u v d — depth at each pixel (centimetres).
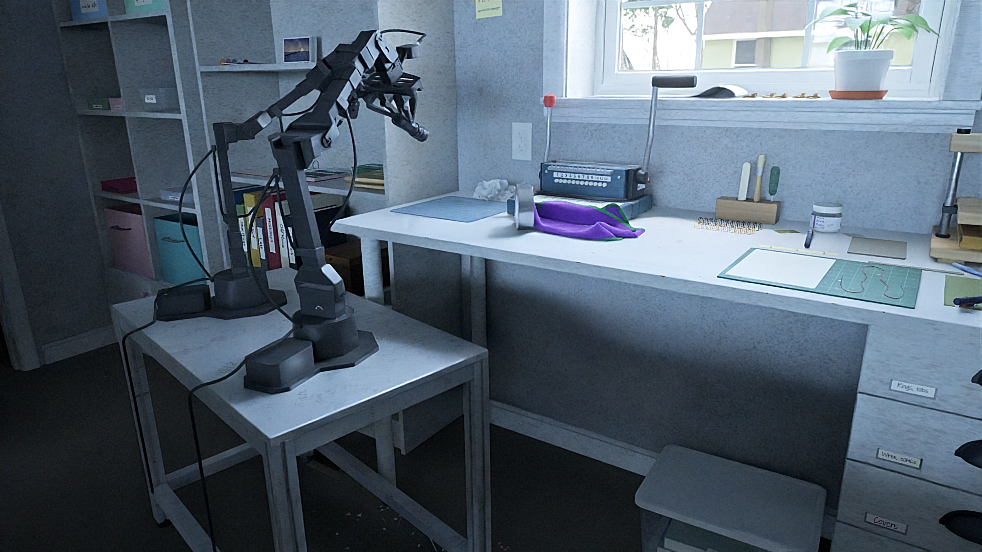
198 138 235.0
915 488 101.9
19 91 261.6
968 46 130.0
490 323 221.8
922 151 139.9
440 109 200.3
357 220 163.6
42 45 265.7
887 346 99.1
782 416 172.0
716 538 161.4
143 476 203.0
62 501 191.3
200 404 247.9
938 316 94.3
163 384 264.7
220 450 216.8
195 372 123.2
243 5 233.7
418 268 203.5
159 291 154.2
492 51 194.3
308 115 122.1
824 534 172.3
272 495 105.5
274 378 114.3
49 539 175.4
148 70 257.5
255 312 152.3
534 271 205.9
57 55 270.7
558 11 177.8
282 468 103.0
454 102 205.6
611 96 175.1
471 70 200.3
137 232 274.5
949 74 133.1
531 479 199.1
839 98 145.5
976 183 135.9
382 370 123.2
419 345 134.5
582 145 185.3
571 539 173.0
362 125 231.4
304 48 229.8
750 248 131.6
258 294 156.3
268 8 242.4
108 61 282.4
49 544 173.5
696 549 159.0
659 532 175.3
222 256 250.7
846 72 143.1
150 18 234.1
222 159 148.1
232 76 234.4
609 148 180.8
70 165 281.3
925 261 122.1
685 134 167.8
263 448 103.2
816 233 144.7
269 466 104.0
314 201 230.9
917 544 103.9
